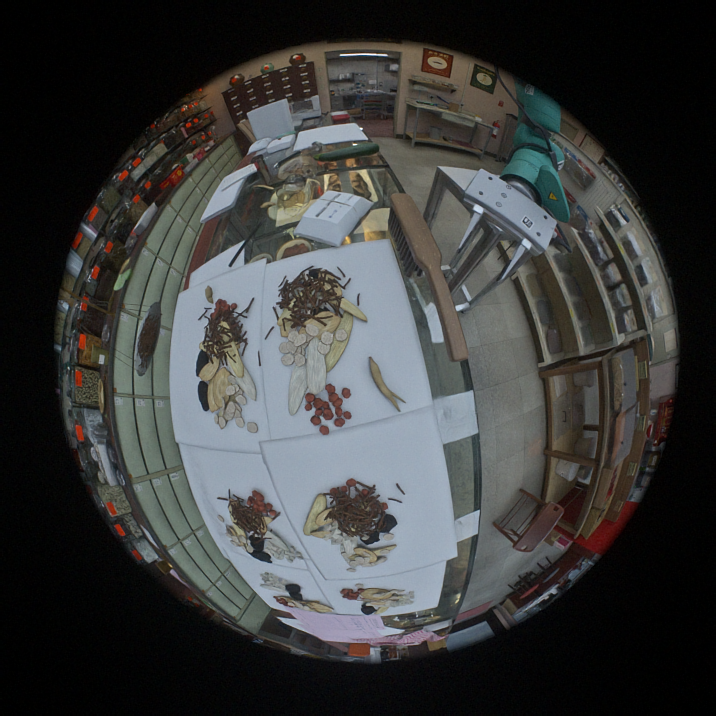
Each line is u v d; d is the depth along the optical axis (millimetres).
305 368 277
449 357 227
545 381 1132
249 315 298
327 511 228
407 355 284
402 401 267
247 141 1212
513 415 1148
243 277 315
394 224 304
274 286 309
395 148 1838
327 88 782
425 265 243
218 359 277
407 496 242
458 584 768
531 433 1111
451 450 1120
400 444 259
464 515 1003
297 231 319
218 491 235
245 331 288
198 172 807
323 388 264
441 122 1482
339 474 251
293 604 142
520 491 991
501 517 965
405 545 219
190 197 862
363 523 208
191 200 892
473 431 1140
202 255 336
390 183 1599
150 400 648
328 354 280
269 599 149
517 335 1265
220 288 312
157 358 769
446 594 726
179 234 884
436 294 235
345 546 209
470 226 186
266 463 252
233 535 199
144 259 575
